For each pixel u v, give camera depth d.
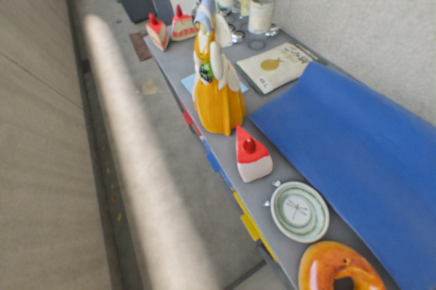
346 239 0.261
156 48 0.564
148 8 2.371
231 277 0.924
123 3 2.191
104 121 1.560
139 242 1.042
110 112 1.612
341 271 0.213
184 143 1.377
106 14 2.693
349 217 0.257
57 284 0.655
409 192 0.265
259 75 0.440
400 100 0.378
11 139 0.780
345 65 0.447
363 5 0.354
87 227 0.918
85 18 2.676
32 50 1.278
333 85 0.311
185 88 0.456
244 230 1.033
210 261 0.967
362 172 0.287
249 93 0.430
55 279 0.657
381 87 0.399
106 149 1.407
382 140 0.285
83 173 1.105
